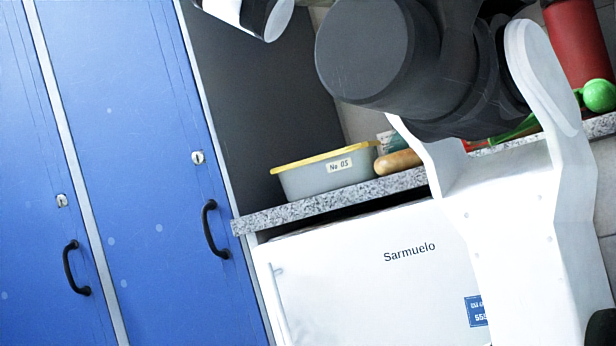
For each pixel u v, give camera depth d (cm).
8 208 226.7
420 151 130.0
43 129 221.1
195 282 210.3
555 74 123.5
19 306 228.2
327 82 112.2
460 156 135.9
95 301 220.2
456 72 113.7
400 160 190.1
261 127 220.7
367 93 109.3
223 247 207.0
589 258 128.3
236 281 206.7
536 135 174.9
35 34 219.5
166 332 214.1
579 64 209.9
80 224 219.8
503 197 125.8
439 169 131.1
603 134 170.6
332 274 191.8
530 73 118.9
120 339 218.7
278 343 202.1
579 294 124.0
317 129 242.4
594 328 122.6
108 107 214.3
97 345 221.1
